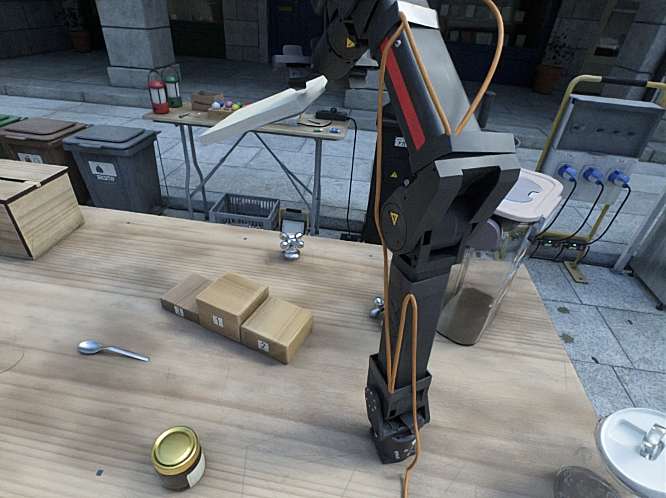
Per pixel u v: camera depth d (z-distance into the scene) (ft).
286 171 7.442
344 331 2.437
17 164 3.041
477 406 2.035
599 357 6.035
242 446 1.782
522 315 2.663
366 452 1.794
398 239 1.187
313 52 1.715
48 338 2.240
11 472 1.617
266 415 1.921
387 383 1.627
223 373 2.116
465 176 1.044
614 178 6.434
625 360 6.011
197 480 1.620
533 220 1.814
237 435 1.825
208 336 2.333
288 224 7.931
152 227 3.333
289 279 2.844
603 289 7.546
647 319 6.864
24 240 2.739
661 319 6.885
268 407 1.959
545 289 7.438
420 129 1.077
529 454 1.827
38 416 1.836
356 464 1.744
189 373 2.101
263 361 2.201
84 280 2.694
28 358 2.113
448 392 2.099
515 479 1.725
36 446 1.716
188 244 3.148
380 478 1.698
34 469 1.634
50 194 2.910
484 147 1.009
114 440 1.765
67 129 7.637
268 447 1.786
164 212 9.052
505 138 1.038
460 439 1.874
